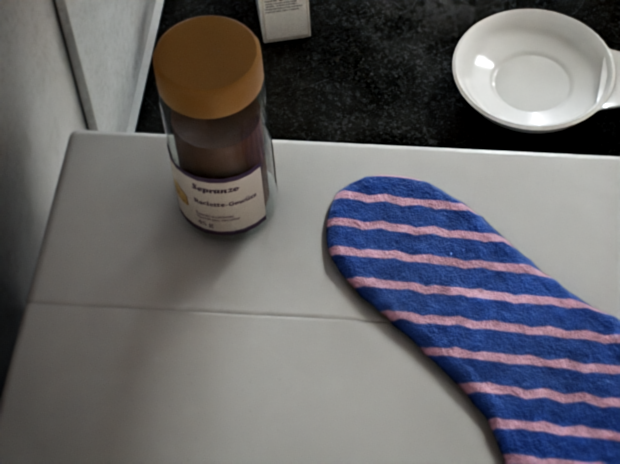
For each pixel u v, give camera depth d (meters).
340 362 0.594
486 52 0.926
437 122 0.906
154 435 0.572
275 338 0.601
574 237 0.634
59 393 0.584
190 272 0.621
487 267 0.618
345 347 0.598
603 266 0.625
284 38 0.945
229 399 0.583
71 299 0.612
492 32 0.931
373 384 0.588
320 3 0.970
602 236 0.635
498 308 0.605
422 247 0.624
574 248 0.631
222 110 0.558
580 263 0.626
